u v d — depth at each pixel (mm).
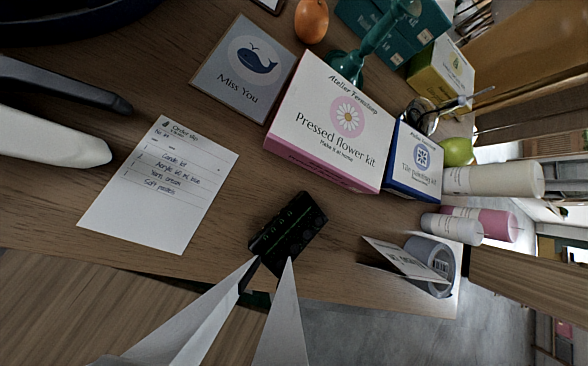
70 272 197
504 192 230
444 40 323
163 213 155
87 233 133
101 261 135
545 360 2457
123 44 152
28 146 102
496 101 351
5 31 113
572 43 1024
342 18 273
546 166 828
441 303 326
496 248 1605
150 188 152
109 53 148
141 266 145
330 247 229
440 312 322
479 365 1823
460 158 290
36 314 183
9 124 99
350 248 243
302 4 194
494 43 1325
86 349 197
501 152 2629
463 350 1712
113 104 124
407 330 1385
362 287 247
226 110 187
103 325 205
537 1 1156
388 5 234
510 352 2181
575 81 1155
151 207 151
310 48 244
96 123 140
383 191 283
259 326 283
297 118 169
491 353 1959
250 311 279
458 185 277
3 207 116
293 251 163
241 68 195
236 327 268
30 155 102
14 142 99
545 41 1099
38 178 124
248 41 201
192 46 177
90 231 134
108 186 140
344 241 240
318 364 1028
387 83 313
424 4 220
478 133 2140
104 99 122
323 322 1067
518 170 215
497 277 1525
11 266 178
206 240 168
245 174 190
